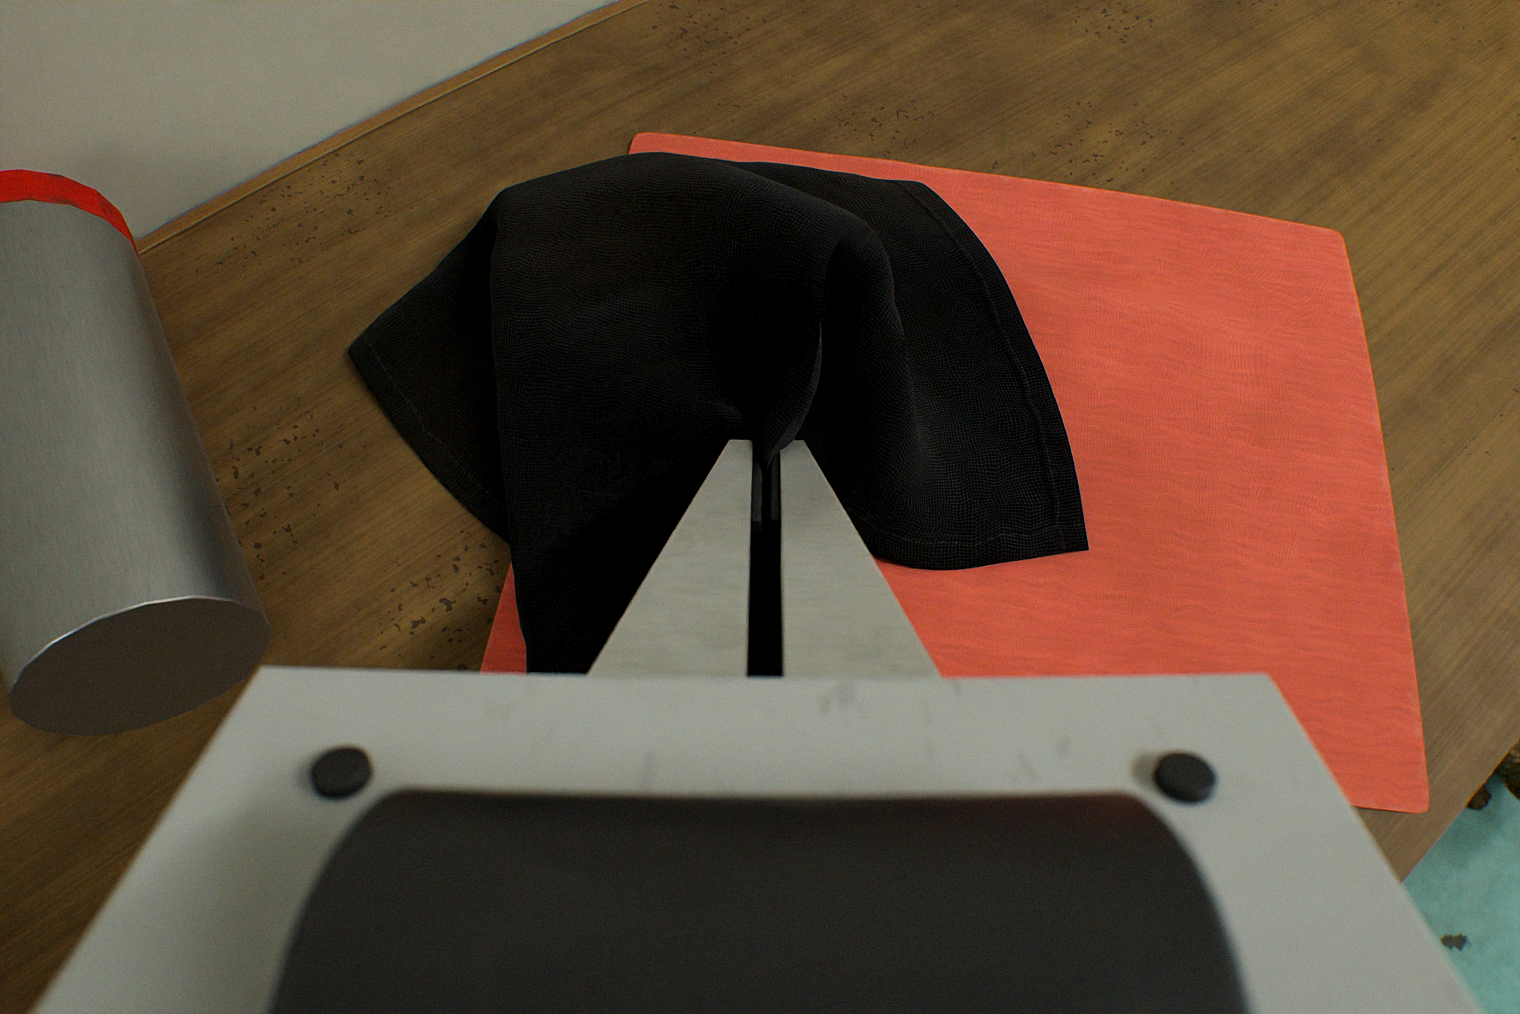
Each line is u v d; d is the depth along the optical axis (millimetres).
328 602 214
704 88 288
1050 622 217
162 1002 68
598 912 56
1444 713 212
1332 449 240
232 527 202
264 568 216
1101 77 299
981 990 53
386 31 264
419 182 268
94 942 72
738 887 58
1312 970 72
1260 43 312
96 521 167
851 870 60
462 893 57
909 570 221
